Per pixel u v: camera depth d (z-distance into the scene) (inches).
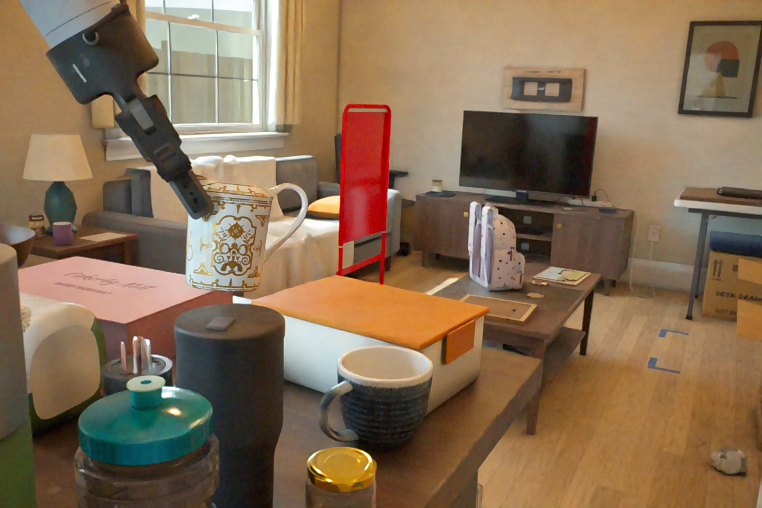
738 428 111.22
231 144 185.83
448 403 31.60
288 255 148.15
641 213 194.48
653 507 88.14
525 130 192.13
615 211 182.94
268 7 195.88
